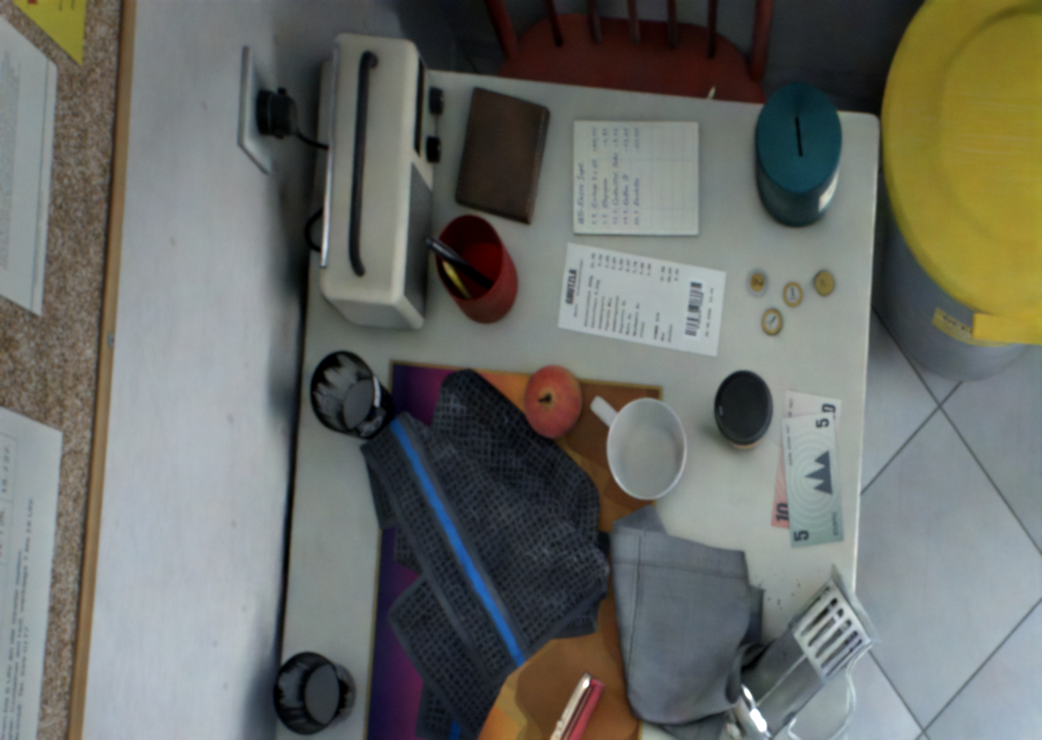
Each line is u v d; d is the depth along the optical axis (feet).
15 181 3.778
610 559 5.929
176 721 5.025
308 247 6.088
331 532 5.937
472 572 5.834
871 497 8.433
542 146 6.001
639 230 5.990
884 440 8.451
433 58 7.966
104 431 4.276
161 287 4.731
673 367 5.980
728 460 5.960
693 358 5.983
